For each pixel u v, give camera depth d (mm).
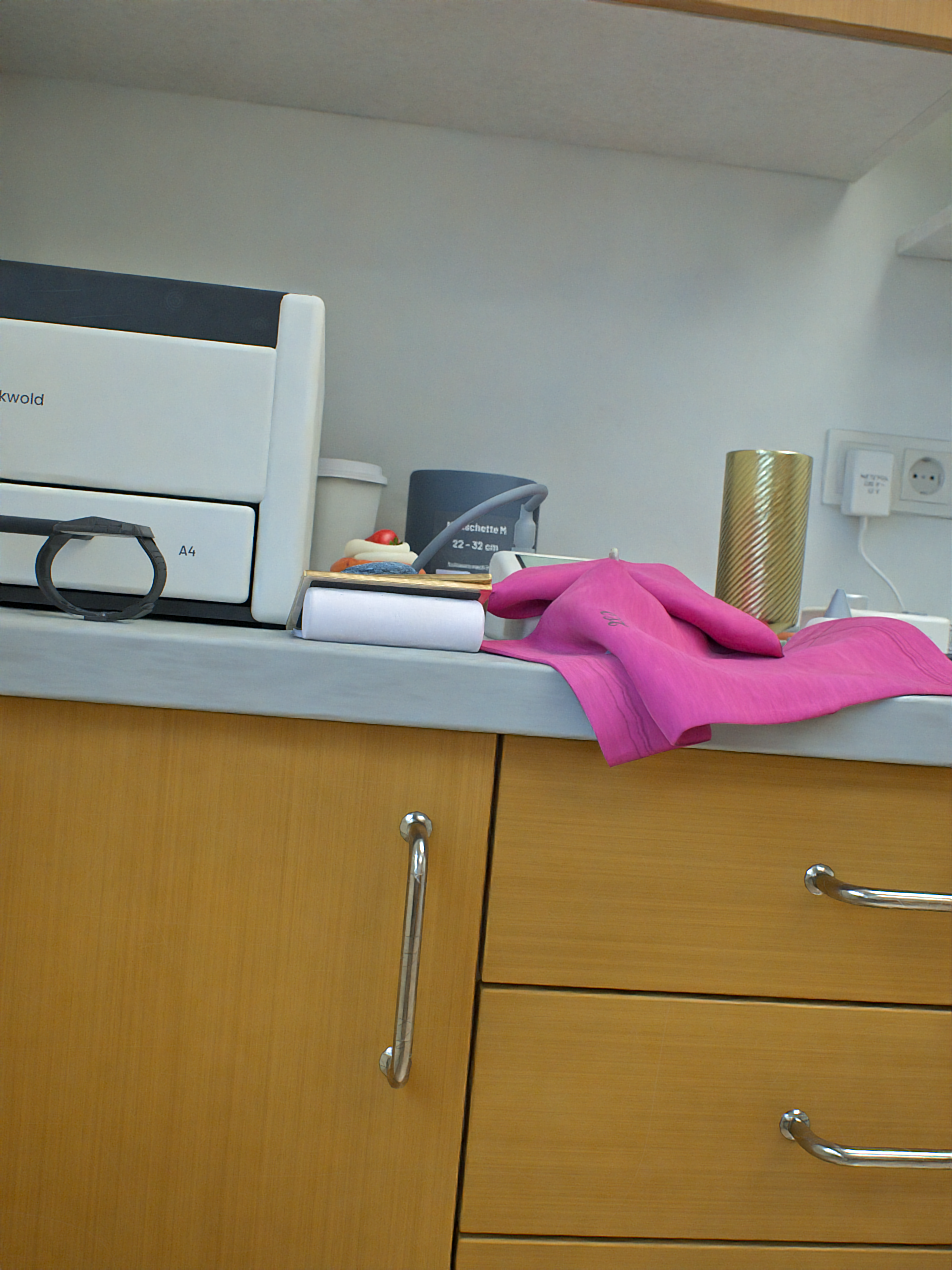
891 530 1301
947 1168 653
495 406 1251
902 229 1291
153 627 667
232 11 1015
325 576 673
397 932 658
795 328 1282
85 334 738
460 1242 669
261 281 1221
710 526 1280
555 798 665
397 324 1237
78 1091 643
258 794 647
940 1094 696
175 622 750
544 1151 671
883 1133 693
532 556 861
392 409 1239
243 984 650
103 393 741
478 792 660
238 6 1005
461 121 1213
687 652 750
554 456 1259
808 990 685
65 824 637
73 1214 645
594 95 1122
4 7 1043
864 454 1254
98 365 740
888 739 658
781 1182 687
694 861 675
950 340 1301
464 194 1239
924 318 1297
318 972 654
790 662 724
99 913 641
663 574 805
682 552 1277
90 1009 642
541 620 748
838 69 1023
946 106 1075
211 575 747
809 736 653
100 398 740
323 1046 656
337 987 656
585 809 667
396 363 1238
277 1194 656
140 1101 646
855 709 656
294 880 651
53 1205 643
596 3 948
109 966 642
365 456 1238
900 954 690
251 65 1121
